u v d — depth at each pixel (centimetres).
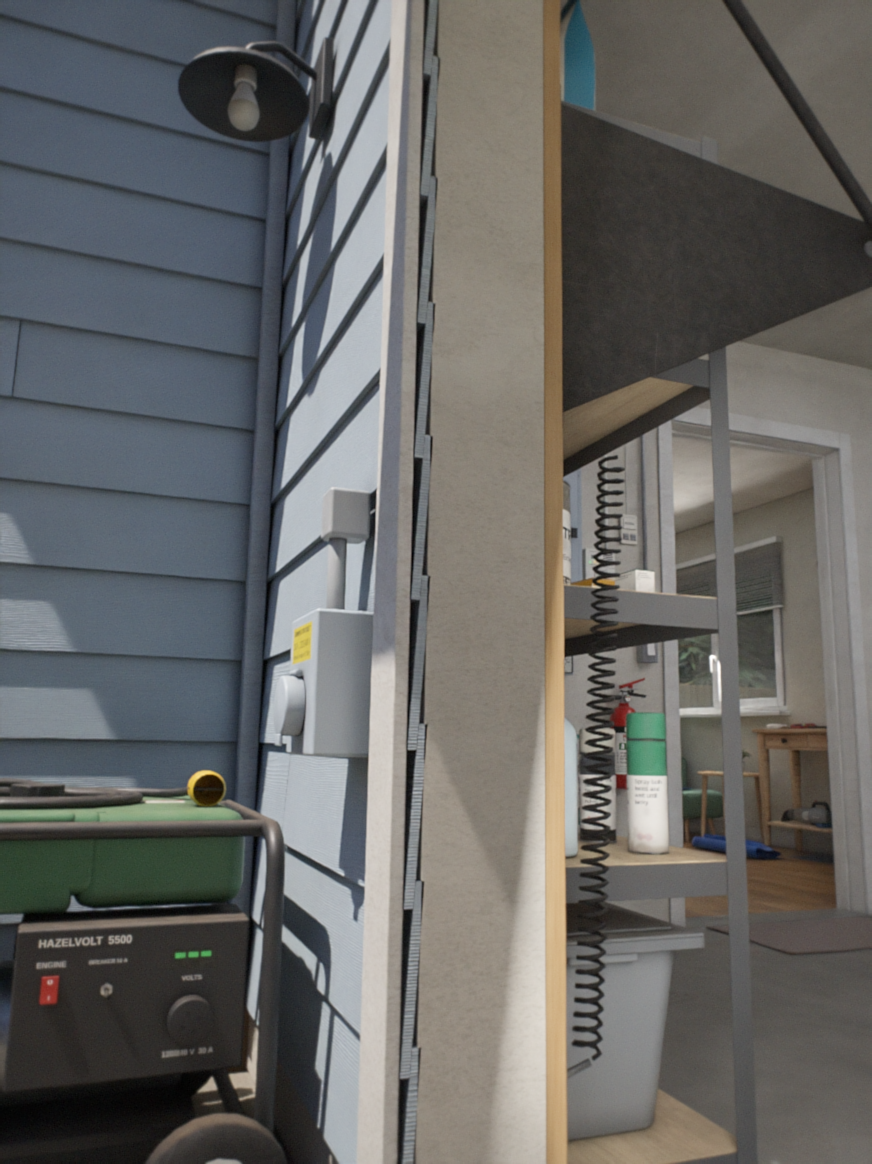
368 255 140.1
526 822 108.5
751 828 646.7
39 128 201.0
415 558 108.5
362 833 119.8
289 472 185.4
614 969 136.6
